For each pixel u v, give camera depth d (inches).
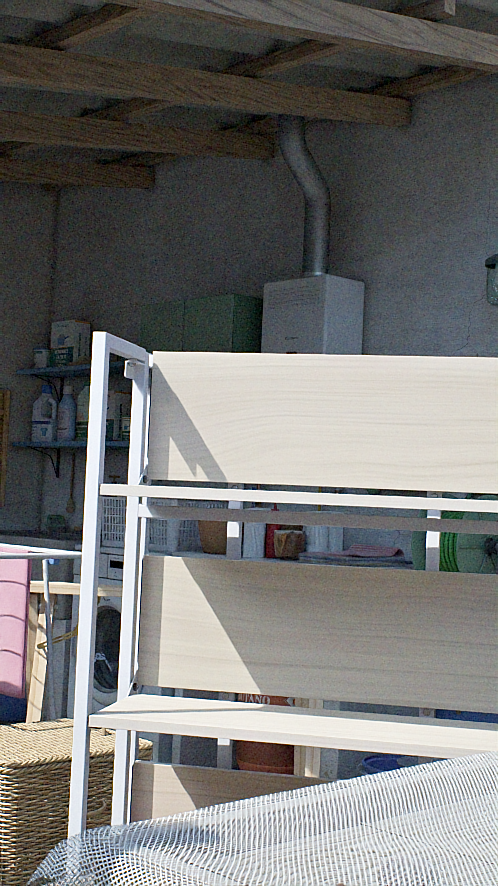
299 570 70.52
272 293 187.20
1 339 238.52
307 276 185.17
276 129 198.03
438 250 175.12
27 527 242.49
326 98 167.68
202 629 71.56
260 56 163.25
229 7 115.64
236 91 155.98
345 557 158.51
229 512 70.58
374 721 66.04
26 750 103.58
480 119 171.14
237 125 208.55
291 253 197.07
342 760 156.57
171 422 72.68
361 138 187.46
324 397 70.77
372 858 38.94
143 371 72.18
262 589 70.93
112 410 218.64
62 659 199.16
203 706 68.36
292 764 176.21
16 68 133.26
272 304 187.05
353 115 171.53
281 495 62.57
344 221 188.96
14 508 240.42
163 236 221.57
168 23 143.42
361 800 41.65
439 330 174.08
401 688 68.90
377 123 177.70
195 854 37.64
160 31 143.82
